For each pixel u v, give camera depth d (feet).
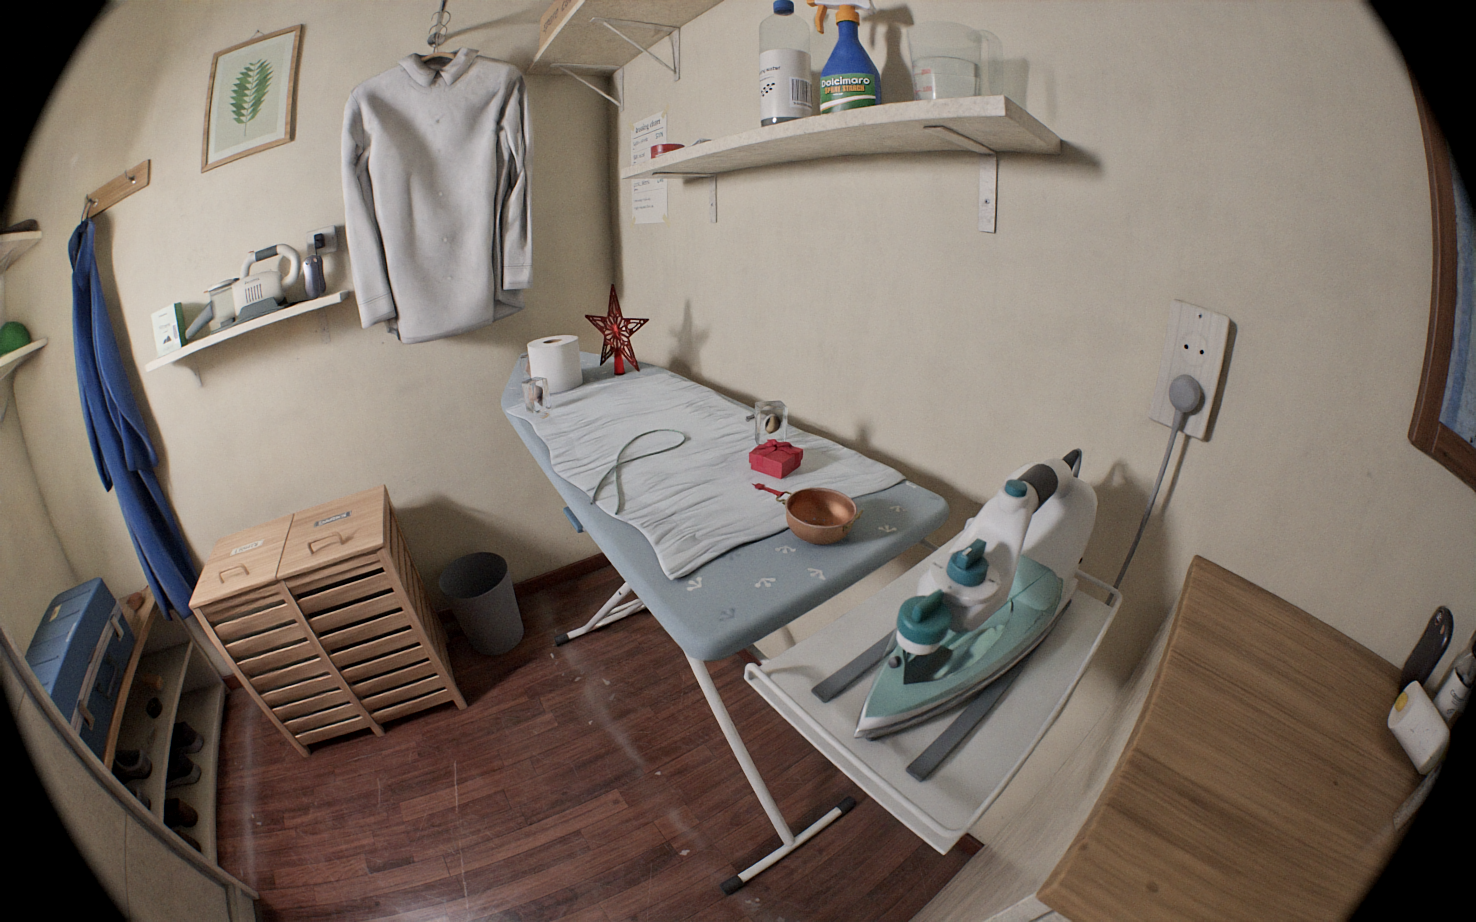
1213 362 1.058
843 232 2.374
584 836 2.822
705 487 2.008
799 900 2.385
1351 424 0.645
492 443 4.644
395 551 3.440
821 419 2.918
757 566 1.551
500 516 4.943
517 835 2.729
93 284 1.141
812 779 3.364
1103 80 1.071
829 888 2.456
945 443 2.234
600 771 3.403
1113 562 1.606
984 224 1.726
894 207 2.075
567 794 3.158
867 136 1.654
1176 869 0.395
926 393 2.253
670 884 2.511
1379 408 0.522
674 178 3.230
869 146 1.864
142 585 2.165
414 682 3.487
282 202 2.542
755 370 3.320
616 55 3.322
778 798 3.215
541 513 5.244
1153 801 0.563
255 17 1.410
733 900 2.404
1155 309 1.259
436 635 4.034
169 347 1.981
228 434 2.803
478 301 3.541
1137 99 1.001
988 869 1.358
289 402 3.181
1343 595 0.671
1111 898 0.413
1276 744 0.503
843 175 2.246
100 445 1.452
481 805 2.912
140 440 1.973
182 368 2.297
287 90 2.069
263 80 1.853
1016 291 1.724
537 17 3.200
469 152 3.097
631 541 1.676
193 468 2.576
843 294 2.507
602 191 4.404
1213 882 0.314
